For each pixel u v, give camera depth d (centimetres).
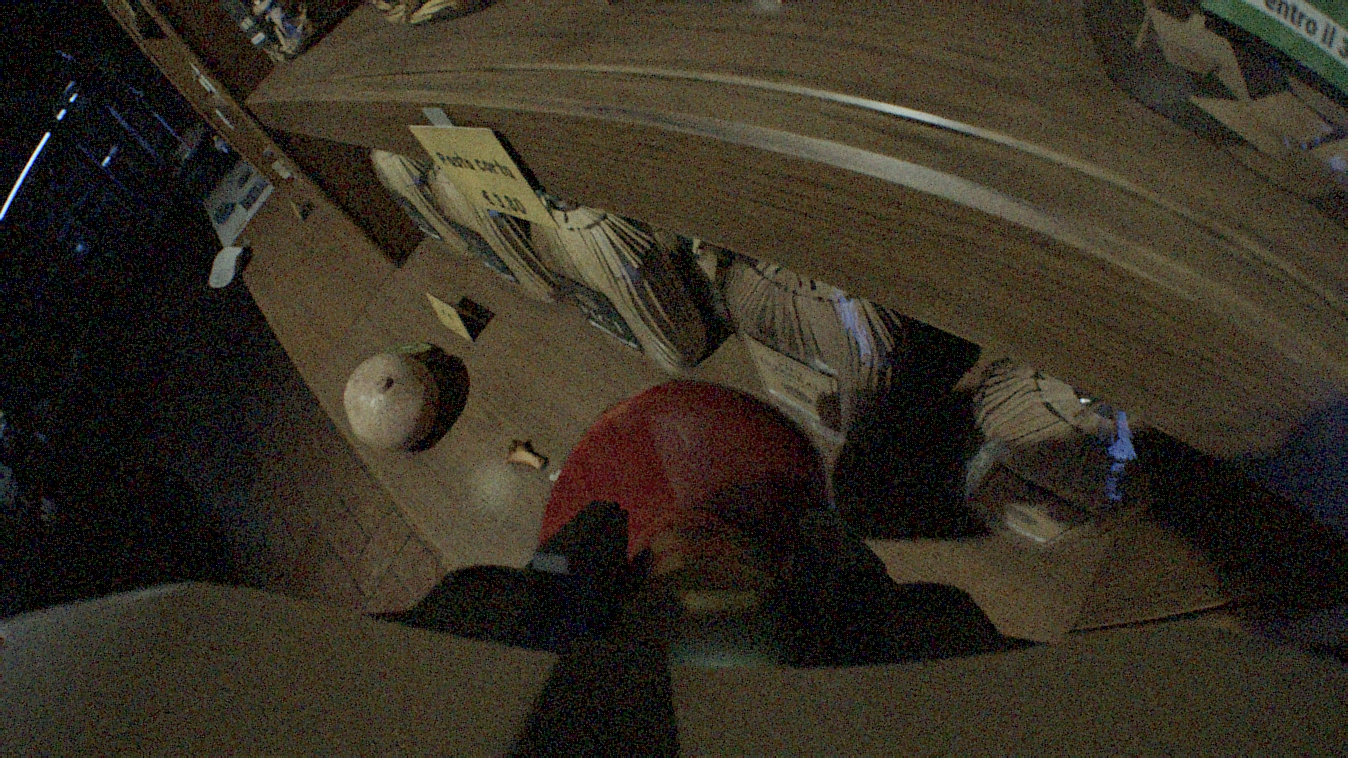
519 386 54.3
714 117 11.4
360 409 49.2
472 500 49.6
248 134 106.1
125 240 388.6
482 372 57.0
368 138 27.6
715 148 11.8
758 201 12.6
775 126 10.6
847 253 12.2
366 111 23.5
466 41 20.0
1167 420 8.7
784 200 12.0
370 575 156.7
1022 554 32.2
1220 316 5.9
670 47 13.6
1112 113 8.0
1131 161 7.4
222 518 200.1
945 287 10.9
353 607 152.7
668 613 7.7
